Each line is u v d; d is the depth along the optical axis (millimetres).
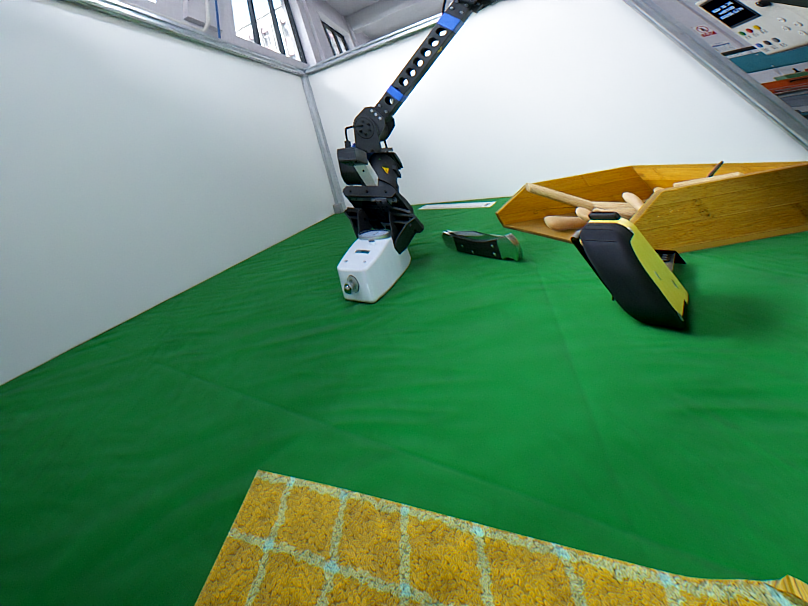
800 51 1991
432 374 221
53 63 519
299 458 175
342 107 1181
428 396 202
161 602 124
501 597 106
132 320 422
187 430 211
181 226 558
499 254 400
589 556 112
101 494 176
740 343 199
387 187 477
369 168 514
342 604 111
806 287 240
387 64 1123
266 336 316
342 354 263
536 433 165
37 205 410
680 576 103
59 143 467
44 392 288
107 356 335
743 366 182
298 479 159
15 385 310
